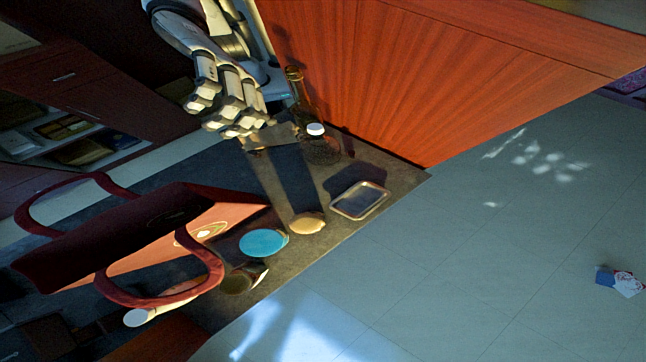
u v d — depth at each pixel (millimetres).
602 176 1576
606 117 1817
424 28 239
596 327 1177
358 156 611
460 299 1217
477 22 207
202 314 443
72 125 1166
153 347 349
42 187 1262
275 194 556
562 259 1323
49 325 320
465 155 1621
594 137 1725
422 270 1275
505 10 187
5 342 289
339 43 327
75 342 322
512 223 1410
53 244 275
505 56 222
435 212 1427
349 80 404
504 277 1271
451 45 241
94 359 408
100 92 1011
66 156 1370
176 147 1582
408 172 593
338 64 376
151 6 235
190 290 257
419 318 1173
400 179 584
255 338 1116
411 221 1397
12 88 823
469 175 1550
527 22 187
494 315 1188
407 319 1169
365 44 303
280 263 487
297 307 1179
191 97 226
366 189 568
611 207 1476
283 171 584
